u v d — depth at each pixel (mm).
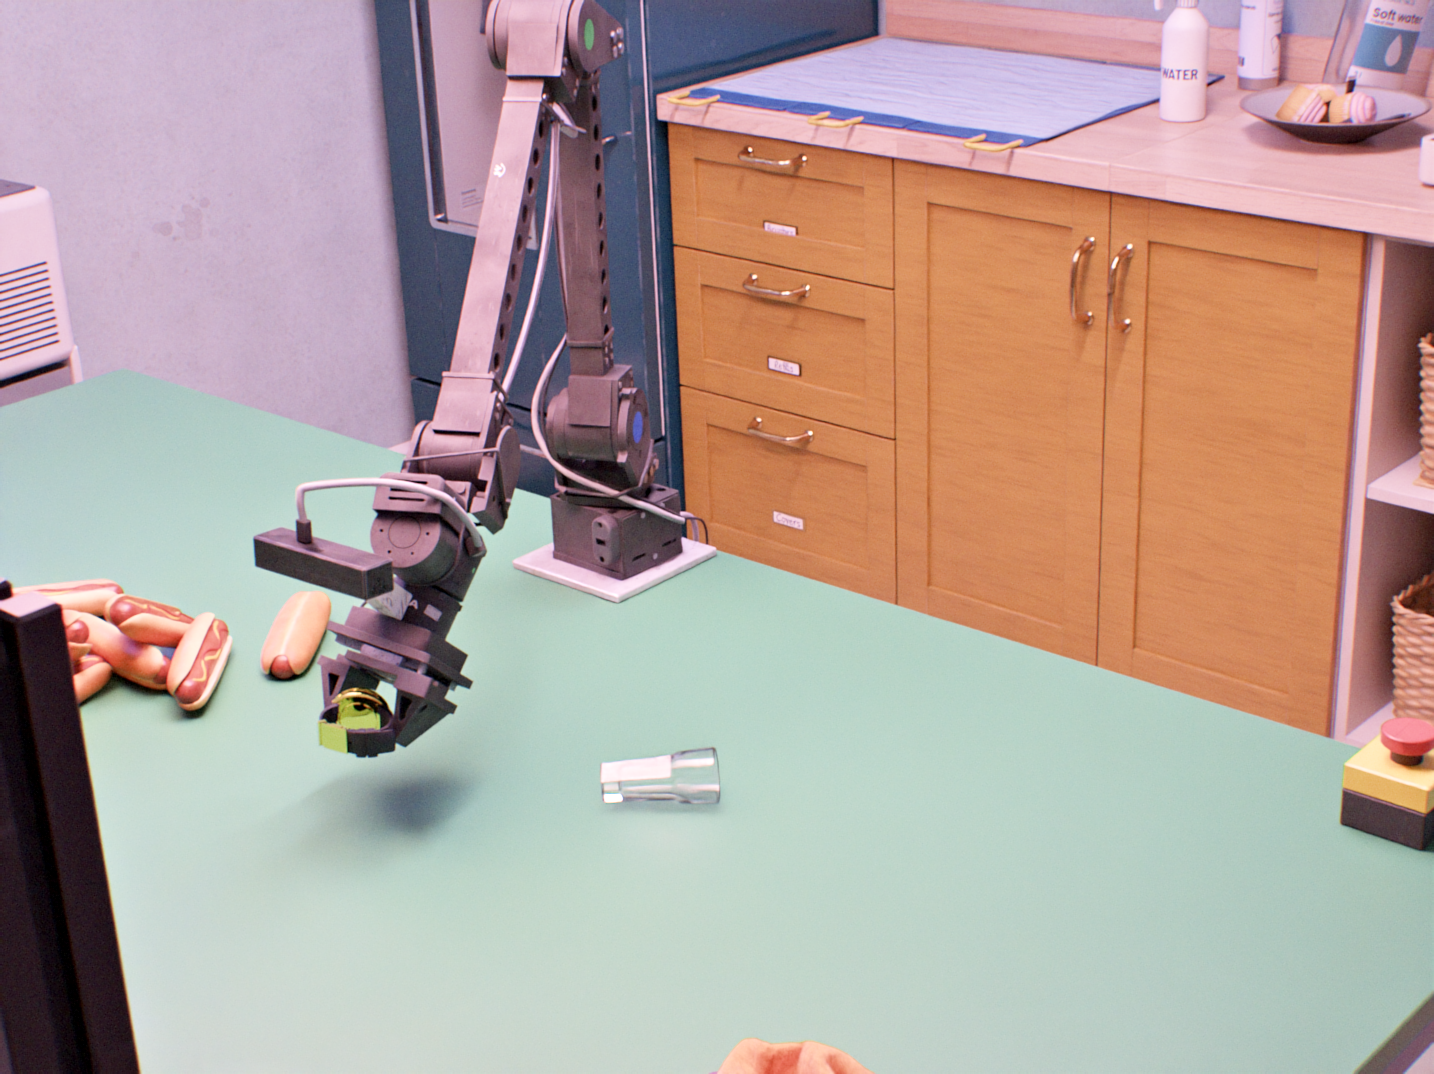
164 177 3817
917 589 3632
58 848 636
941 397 3481
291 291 4075
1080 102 3428
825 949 1610
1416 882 1659
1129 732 1890
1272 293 3035
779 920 1647
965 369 3431
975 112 3395
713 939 1628
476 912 1674
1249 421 3123
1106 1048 1489
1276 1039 1490
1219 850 1711
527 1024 1541
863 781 1832
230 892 1714
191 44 3794
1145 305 3169
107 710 2006
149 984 1604
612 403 2129
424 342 4183
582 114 2044
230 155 3906
